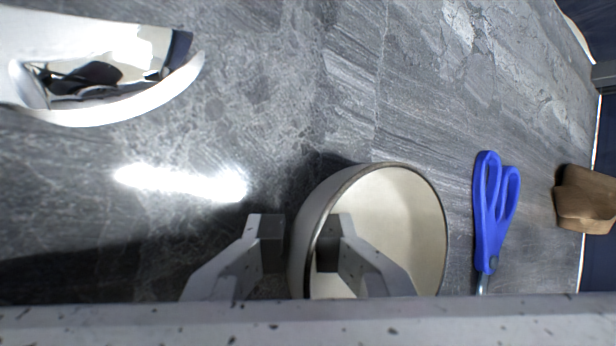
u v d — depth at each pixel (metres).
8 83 0.068
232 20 0.114
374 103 0.160
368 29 0.155
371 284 0.070
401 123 0.173
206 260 0.112
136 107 0.087
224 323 0.052
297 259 0.090
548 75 0.300
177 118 0.104
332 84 0.143
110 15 0.092
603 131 0.406
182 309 0.055
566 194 0.302
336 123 0.145
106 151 0.093
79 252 0.090
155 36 0.085
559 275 0.346
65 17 0.072
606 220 0.302
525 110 0.272
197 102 0.108
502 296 0.060
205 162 0.110
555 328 0.052
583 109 0.371
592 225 0.306
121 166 0.095
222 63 0.112
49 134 0.085
